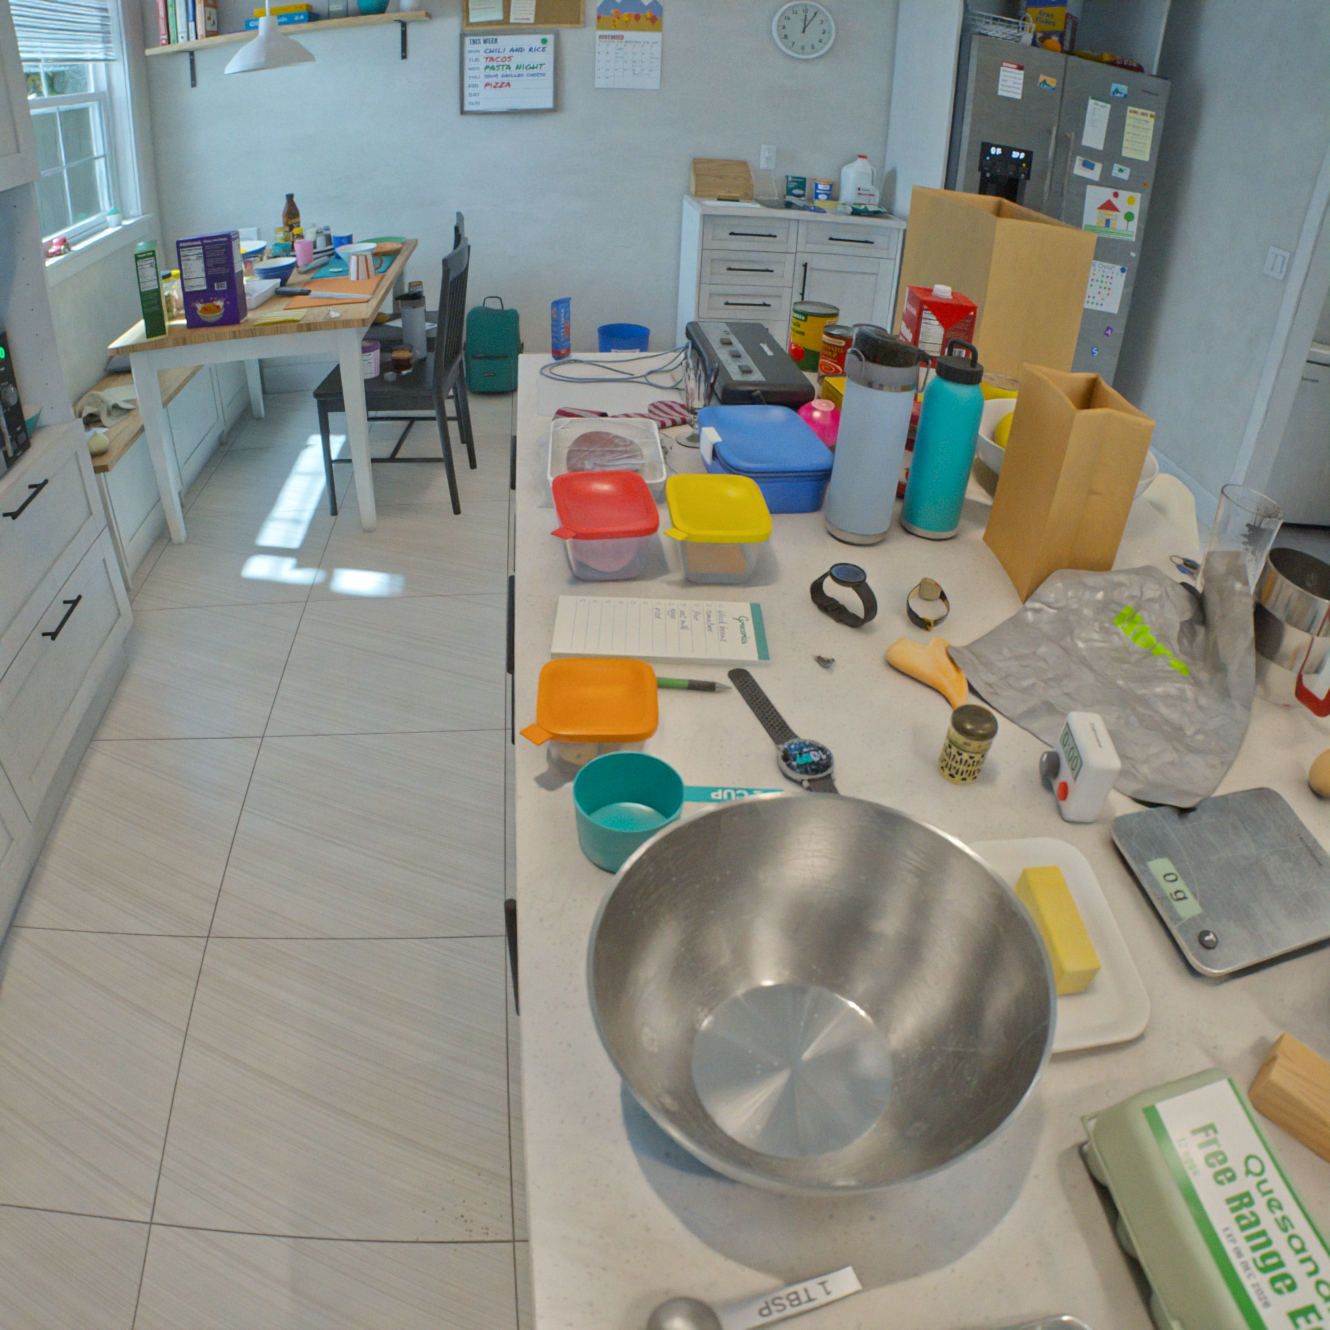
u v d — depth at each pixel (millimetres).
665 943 554
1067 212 3067
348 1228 1201
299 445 3533
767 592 976
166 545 2875
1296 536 3268
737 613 927
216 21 2923
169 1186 1214
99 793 1929
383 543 2878
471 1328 1088
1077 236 1229
